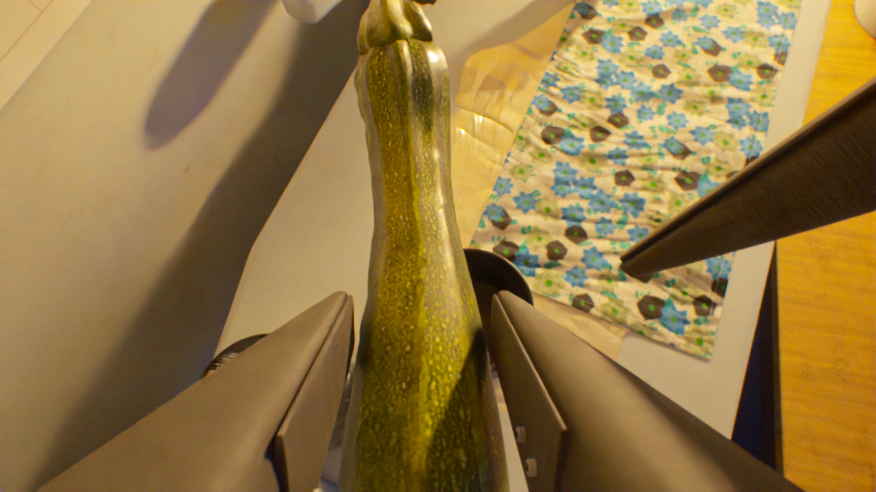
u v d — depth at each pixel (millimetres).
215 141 480
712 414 360
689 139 434
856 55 687
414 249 117
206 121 459
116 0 337
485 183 430
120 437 55
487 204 422
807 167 73
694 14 480
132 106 378
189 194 473
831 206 72
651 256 90
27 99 307
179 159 444
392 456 90
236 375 69
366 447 93
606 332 382
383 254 120
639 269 92
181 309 528
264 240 421
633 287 392
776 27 471
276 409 63
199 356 596
